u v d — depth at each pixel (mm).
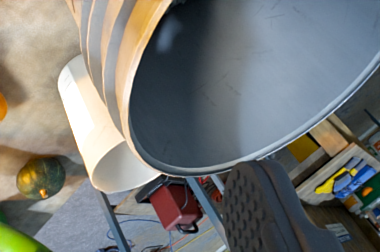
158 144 291
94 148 376
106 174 443
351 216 2562
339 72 342
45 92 466
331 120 2773
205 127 352
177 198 2051
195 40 426
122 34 187
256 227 91
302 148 2240
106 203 2090
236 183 105
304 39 367
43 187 535
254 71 389
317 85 354
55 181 540
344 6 329
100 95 251
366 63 323
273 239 80
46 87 461
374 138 3573
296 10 372
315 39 358
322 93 350
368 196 2212
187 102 368
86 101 405
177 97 368
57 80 461
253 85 383
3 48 391
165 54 410
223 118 365
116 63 200
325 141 1554
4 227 490
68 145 566
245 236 98
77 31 422
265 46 392
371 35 314
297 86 364
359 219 2526
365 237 2425
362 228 2502
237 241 102
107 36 205
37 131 511
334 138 1535
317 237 81
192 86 386
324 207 2195
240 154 340
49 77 452
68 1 282
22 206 627
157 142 292
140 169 464
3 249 473
